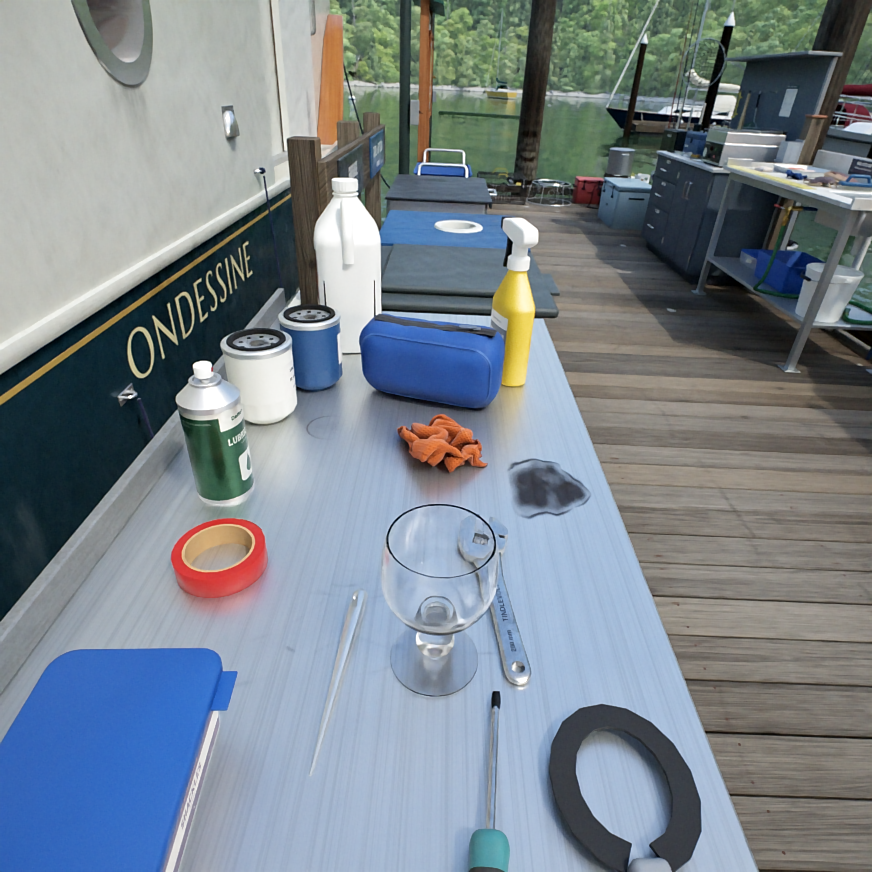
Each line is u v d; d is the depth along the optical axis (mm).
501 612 532
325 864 364
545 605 554
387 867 364
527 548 622
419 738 437
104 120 1229
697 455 2433
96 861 300
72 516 1184
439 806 396
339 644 506
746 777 1287
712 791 412
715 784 416
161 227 1503
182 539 575
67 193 1120
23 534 1043
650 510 2099
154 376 1503
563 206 7425
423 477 725
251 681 472
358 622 515
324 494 687
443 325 849
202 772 389
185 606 535
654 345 3475
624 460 2377
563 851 375
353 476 721
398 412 864
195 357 1753
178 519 638
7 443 993
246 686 468
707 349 3454
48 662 478
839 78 4481
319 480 710
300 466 734
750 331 3752
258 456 749
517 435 821
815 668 1544
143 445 1463
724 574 1833
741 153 4147
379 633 518
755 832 1190
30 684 460
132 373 1394
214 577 534
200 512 650
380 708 456
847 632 1653
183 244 1604
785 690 1481
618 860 361
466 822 388
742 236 4402
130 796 328
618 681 486
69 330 1147
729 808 402
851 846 1174
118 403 1338
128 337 1368
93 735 357
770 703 1448
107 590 547
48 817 317
